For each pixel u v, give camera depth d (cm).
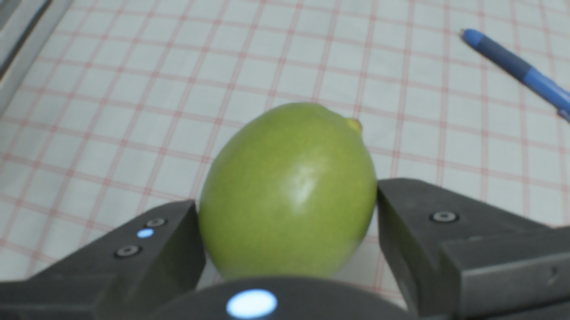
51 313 7.2
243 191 12.6
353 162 12.9
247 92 26.5
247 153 13.1
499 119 25.3
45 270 10.4
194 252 14.4
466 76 26.8
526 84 26.3
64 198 23.4
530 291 7.0
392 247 13.0
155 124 25.6
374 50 27.9
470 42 27.5
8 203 23.3
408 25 28.9
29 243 22.2
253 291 5.3
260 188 12.4
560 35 28.7
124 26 29.5
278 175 12.3
